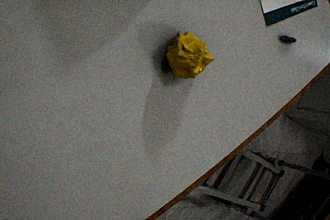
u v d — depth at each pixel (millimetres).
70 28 199
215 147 307
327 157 2749
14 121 188
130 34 227
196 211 1702
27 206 202
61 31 196
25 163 197
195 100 278
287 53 357
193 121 282
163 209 283
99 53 215
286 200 2382
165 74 253
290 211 2494
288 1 342
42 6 184
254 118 337
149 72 244
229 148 321
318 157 2600
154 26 238
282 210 2384
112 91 227
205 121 291
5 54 177
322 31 409
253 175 1524
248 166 1916
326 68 435
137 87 240
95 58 214
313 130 2284
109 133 232
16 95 186
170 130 267
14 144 190
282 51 349
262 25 318
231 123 315
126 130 241
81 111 216
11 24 175
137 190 258
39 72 193
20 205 198
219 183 1349
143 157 256
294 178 2374
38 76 193
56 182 213
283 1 335
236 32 295
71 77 207
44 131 202
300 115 1954
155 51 243
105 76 222
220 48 286
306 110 1938
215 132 302
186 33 241
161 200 277
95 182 232
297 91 386
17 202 197
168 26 246
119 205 250
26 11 179
